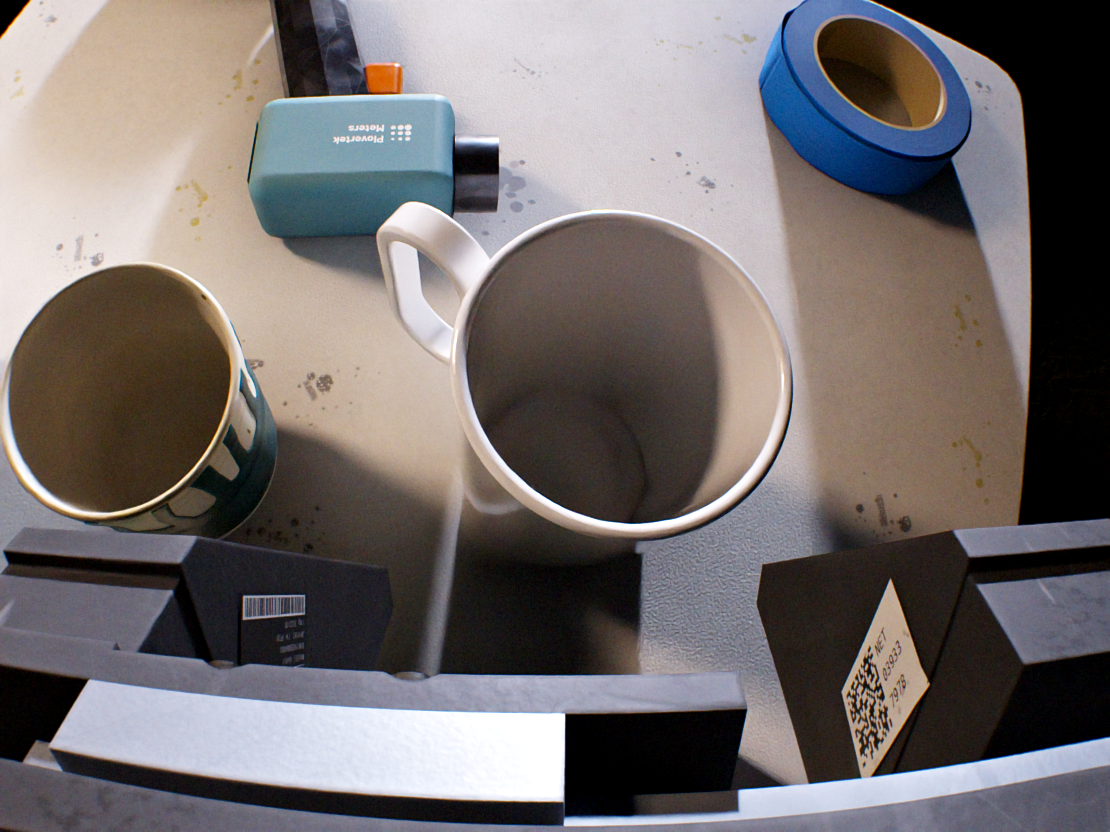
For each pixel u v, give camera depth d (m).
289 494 0.299
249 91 0.350
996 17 1.455
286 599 0.104
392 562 0.296
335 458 0.305
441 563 0.298
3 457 0.287
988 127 0.404
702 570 0.309
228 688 0.057
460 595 0.296
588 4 0.389
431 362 0.321
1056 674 0.060
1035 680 0.060
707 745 0.056
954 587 0.074
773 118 0.376
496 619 0.295
